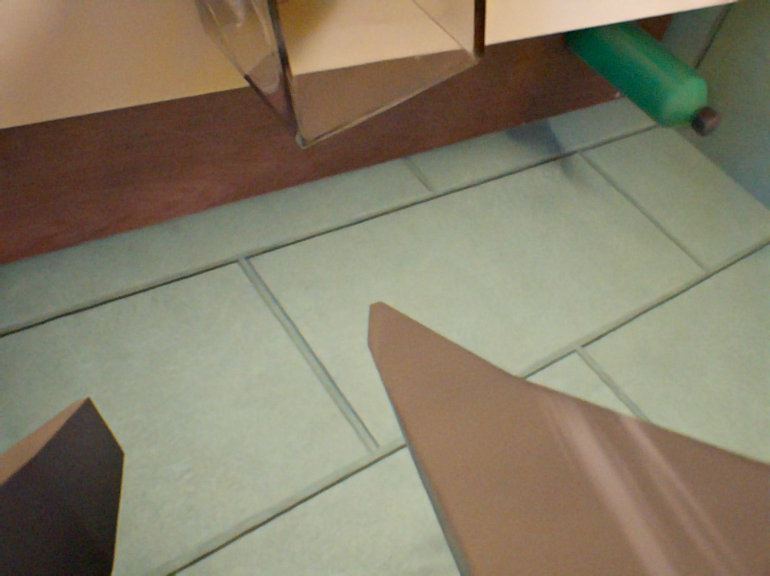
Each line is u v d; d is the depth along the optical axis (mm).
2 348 679
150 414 676
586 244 1011
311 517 653
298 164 878
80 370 686
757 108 1173
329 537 646
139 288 764
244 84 358
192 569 598
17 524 80
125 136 708
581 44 1023
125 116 695
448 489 55
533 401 64
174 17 313
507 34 457
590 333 899
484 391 68
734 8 1164
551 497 50
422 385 73
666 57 974
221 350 742
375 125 919
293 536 638
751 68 1166
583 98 1186
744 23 1158
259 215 880
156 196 776
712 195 1179
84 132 679
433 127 993
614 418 57
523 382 68
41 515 84
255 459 675
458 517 51
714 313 988
